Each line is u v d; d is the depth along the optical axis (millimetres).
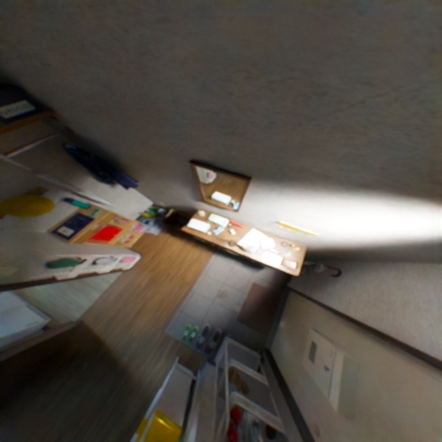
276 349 1345
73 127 808
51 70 465
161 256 1918
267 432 759
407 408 541
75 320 1537
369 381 673
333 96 257
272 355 1339
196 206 1415
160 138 582
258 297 1662
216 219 1281
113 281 1747
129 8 253
